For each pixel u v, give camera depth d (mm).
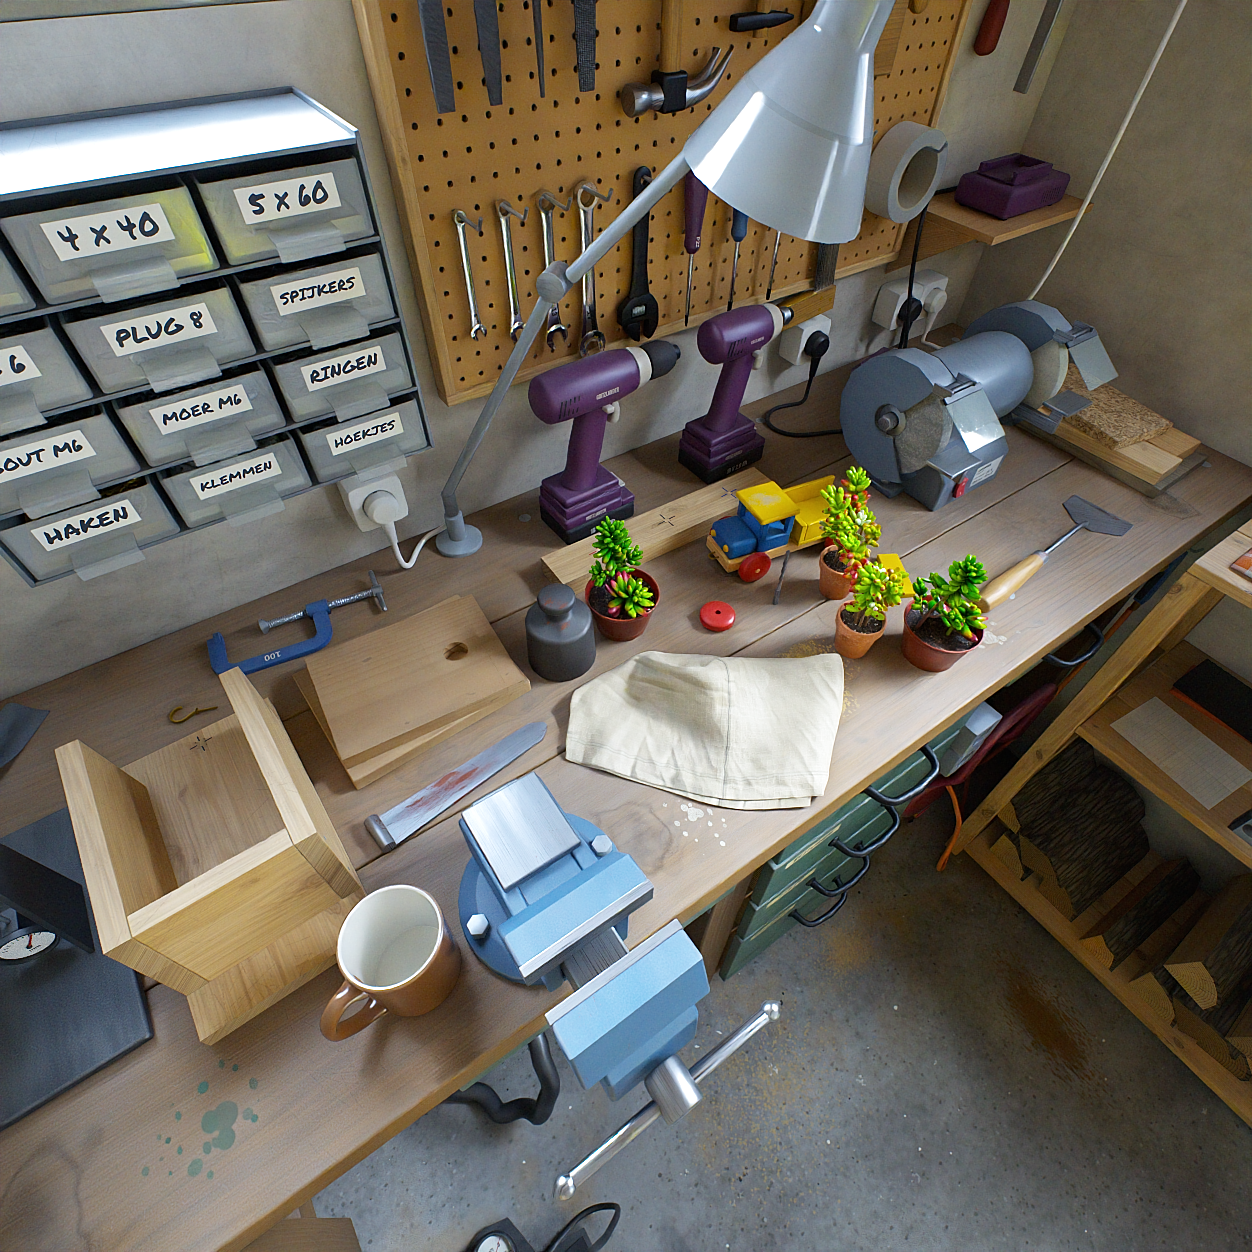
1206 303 1061
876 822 1122
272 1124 523
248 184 549
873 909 1517
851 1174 1218
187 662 807
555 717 765
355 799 698
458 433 895
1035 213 1070
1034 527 984
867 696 789
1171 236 1062
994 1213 1187
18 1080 528
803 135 455
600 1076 462
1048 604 887
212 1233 483
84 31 497
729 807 695
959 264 1288
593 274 818
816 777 703
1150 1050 1349
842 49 438
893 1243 1160
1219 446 1127
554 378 786
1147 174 1053
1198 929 1298
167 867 619
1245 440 1095
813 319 1103
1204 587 916
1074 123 1101
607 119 724
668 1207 1186
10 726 729
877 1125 1265
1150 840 1553
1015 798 1437
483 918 594
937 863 1493
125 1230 483
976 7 935
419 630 797
